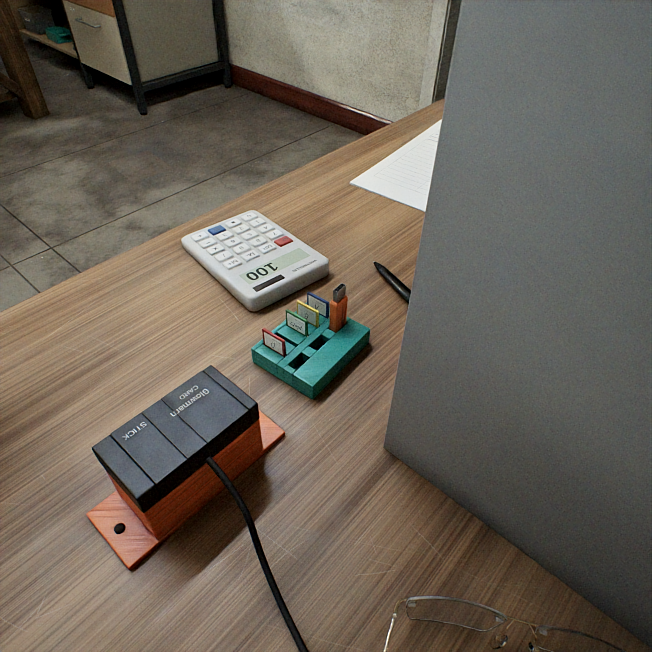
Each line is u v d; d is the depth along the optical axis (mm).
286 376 414
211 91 2909
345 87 2467
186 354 443
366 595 305
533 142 185
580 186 181
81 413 396
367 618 296
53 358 436
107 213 1953
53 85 2924
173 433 311
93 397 407
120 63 2510
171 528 324
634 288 187
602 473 244
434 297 260
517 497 299
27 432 382
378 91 2349
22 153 2300
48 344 448
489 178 204
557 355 226
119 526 325
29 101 2509
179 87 2944
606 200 178
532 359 237
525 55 171
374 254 556
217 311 484
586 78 162
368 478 360
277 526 334
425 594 306
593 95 163
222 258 514
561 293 209
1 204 1983
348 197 643
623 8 147
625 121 161
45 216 1928
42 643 283
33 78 2483
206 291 505
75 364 432
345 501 348
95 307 484
